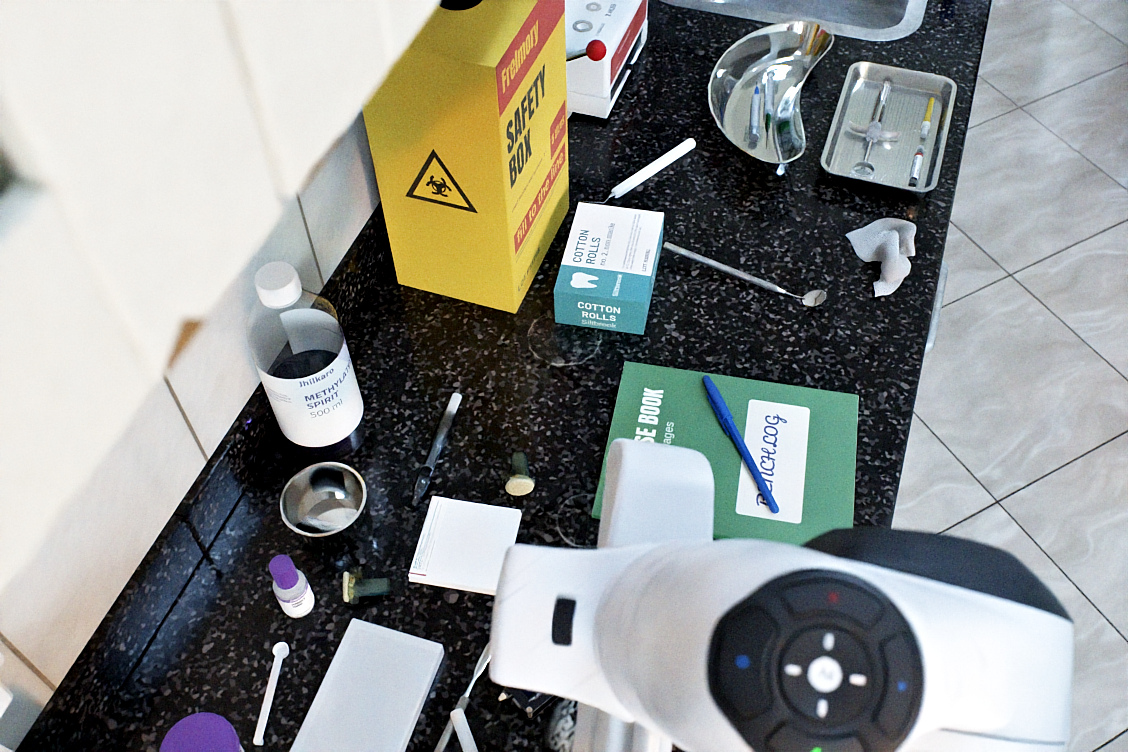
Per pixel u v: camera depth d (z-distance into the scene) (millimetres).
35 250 178
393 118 878
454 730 770
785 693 347
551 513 884
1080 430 1985
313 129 255
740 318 1011
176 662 811
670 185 1127
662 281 1042
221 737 729
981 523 1869
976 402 2030
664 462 562
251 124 229
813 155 1151
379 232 1029
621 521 550
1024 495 1902
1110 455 1950
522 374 975
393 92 856
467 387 967
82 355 196
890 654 350
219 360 830
